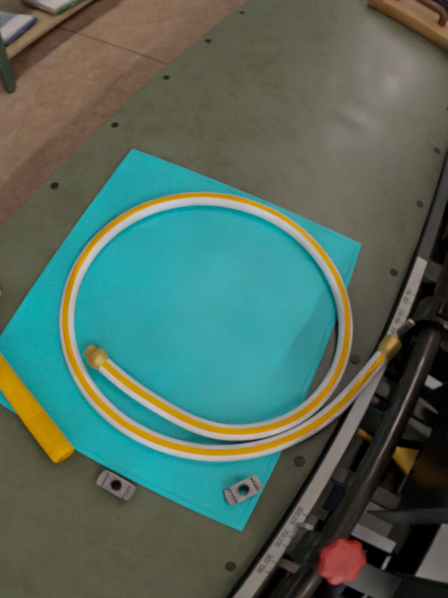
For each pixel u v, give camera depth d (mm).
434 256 687
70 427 434
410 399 382
